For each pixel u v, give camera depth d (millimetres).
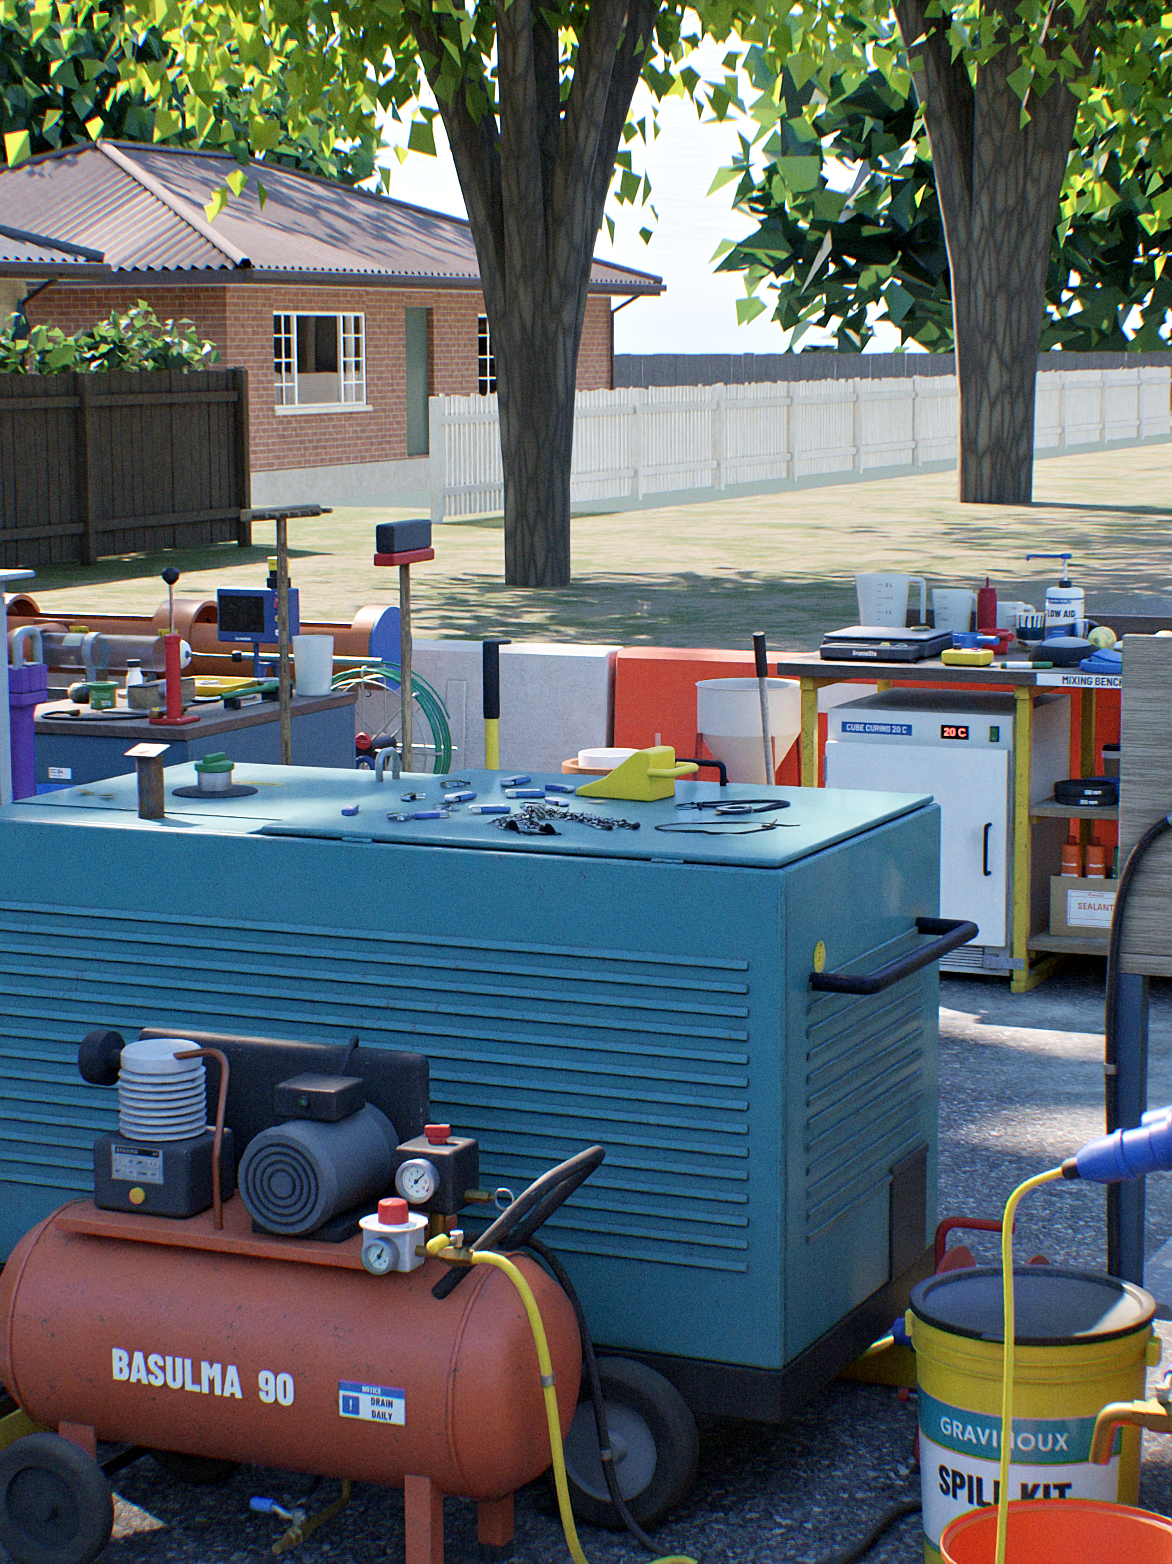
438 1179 4287
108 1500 4409
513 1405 4216
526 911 4606
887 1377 5239
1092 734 8857
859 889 4732
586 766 9238
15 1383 4491
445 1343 4206
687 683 9578
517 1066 4645
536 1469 4303
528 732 9807
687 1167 4548
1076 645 8352
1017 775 8310
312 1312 4297
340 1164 4322
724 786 5170
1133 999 4554
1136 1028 4558
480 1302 4235
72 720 7958
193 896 4841
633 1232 4596
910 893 4954
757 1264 4526
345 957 4736
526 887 4601
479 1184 4698
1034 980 8446
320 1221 4309
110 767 7886
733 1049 4497
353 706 8547
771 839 4618
